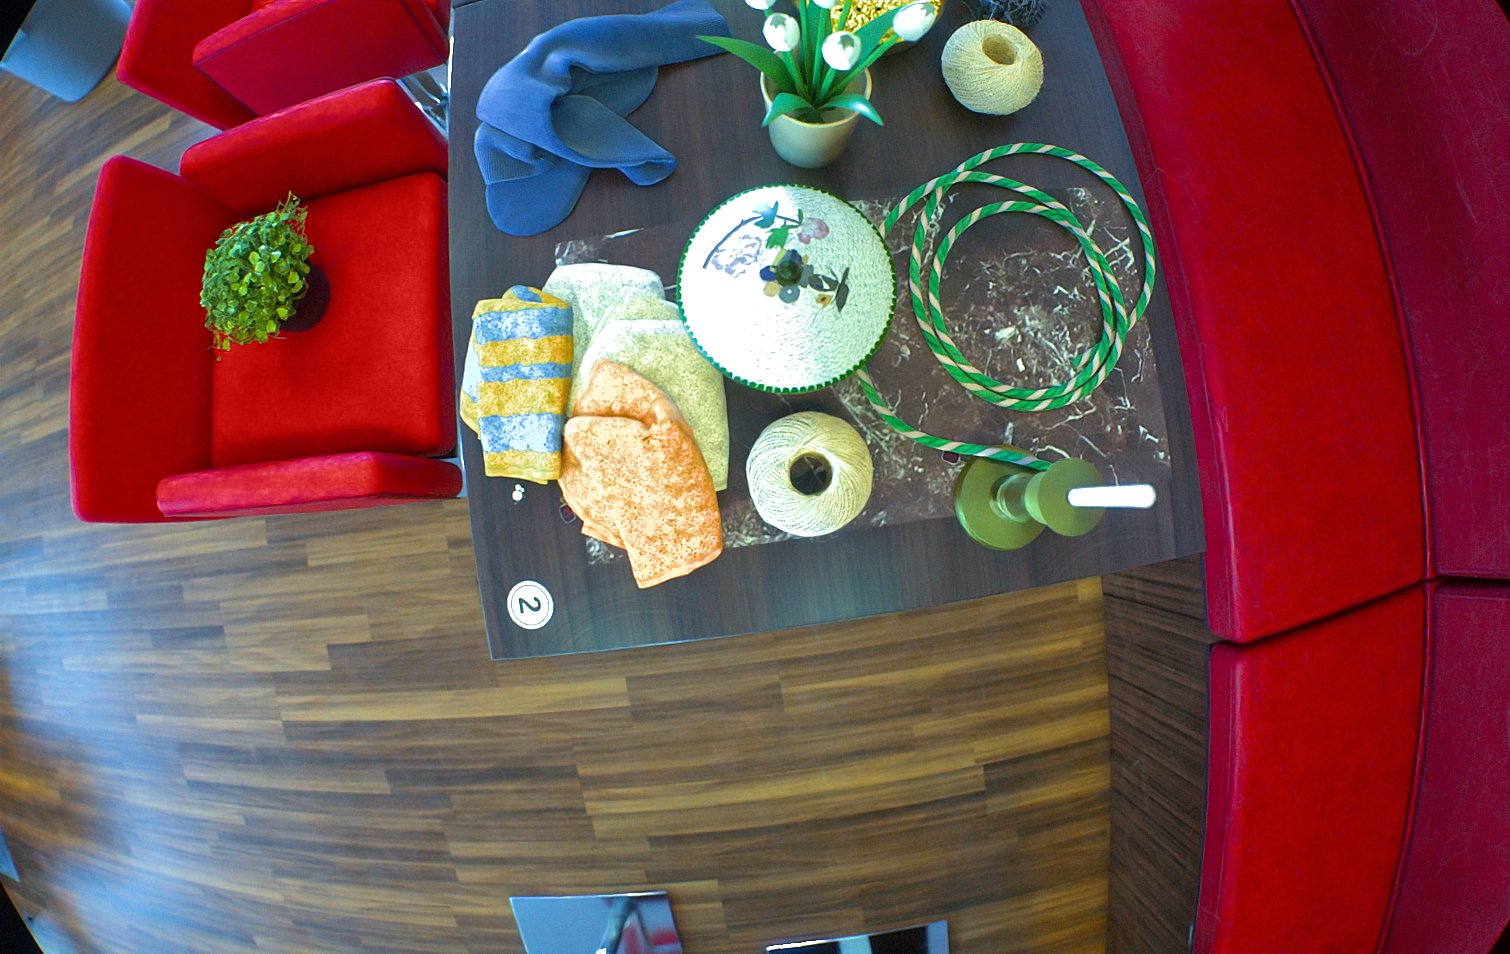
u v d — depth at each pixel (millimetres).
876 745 1684
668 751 1683
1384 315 1000
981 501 637
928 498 653
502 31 669
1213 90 1015
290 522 1700
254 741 1679
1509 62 565
